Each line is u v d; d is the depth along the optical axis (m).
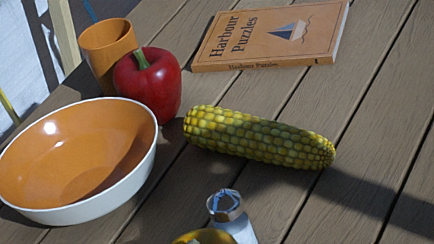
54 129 0.959
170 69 0.942
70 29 1.941
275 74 1.017
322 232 0.778
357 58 0.997
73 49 1.965
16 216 0.925
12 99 2.070
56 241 0.871
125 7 2.433
